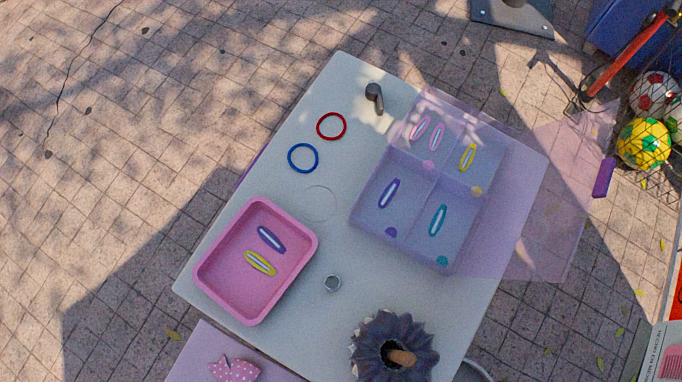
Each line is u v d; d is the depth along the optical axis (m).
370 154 0.554
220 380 0.622
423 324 0.410
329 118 0.571
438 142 0.554
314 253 0.512
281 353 0.474
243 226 0.515
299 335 0.481
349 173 0.545
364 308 0.491
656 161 1.270
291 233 0.515
